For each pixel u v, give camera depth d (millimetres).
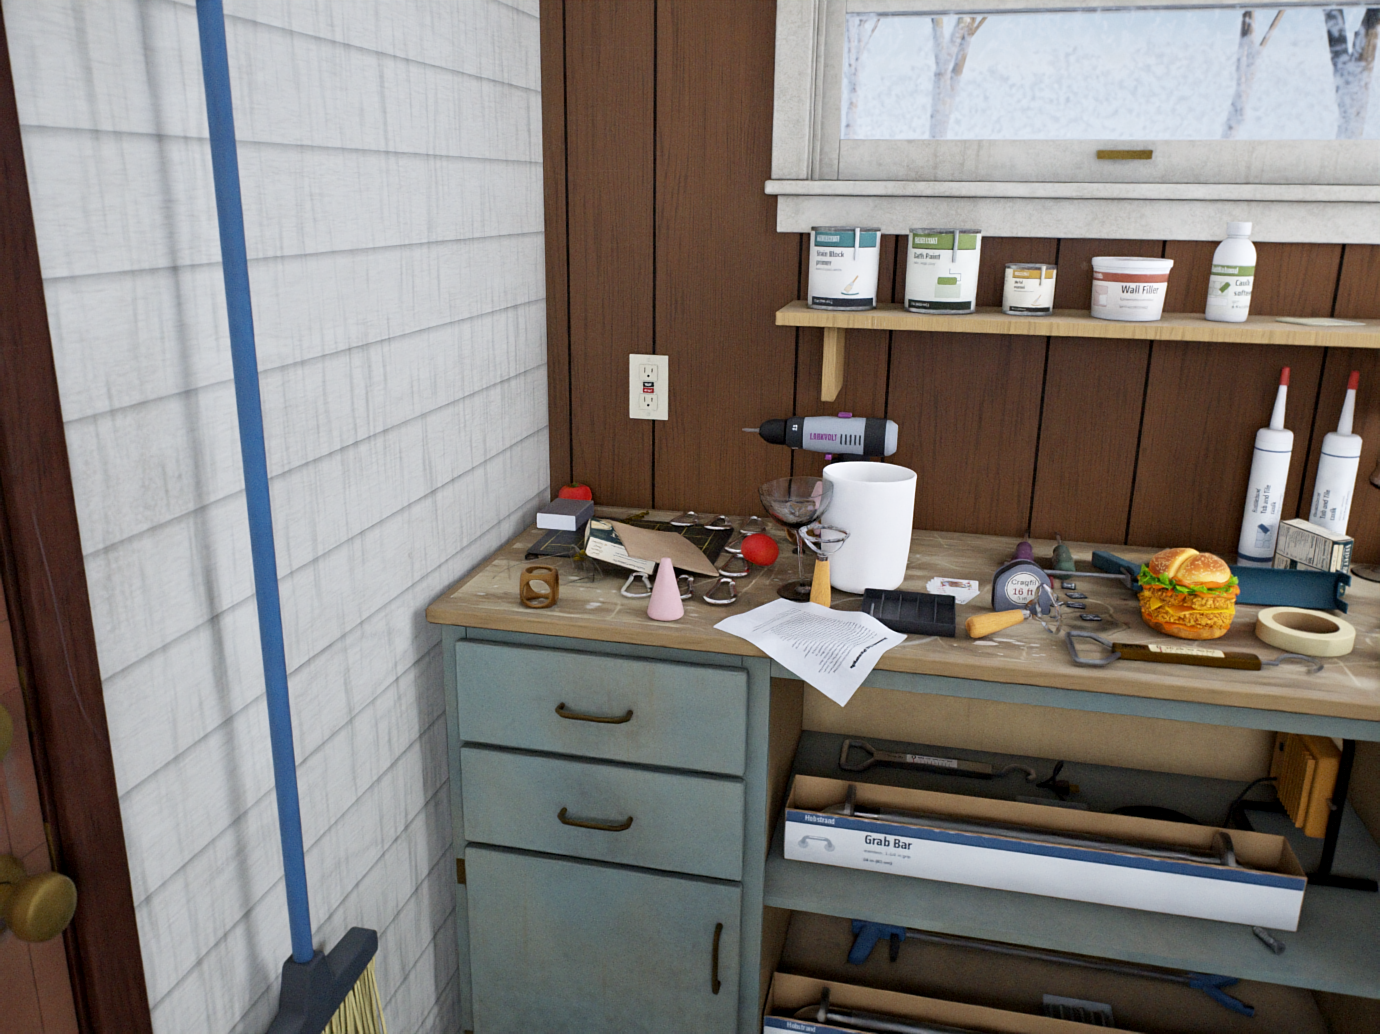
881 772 1905
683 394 1951
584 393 1993
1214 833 1597
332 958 1291
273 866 1245
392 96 1377
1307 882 1604
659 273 1902
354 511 1362
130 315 961
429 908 1670
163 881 1061
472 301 1657
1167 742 1902
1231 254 1579
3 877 864
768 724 1475
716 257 1873
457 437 1641
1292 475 1756
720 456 1966
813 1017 1777
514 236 1799
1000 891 1584
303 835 1303
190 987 1114
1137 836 1625
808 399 1902
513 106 1755
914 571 1692
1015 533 1882
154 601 1019
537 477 1989
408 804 1572
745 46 1772
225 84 961
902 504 1543
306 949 1205
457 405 1633
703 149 1830
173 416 1025
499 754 1561
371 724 1447
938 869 1601
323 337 1265
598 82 1840
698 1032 1611
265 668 1111
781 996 1856
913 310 1688
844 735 2033
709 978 1581
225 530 1114
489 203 1692
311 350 1242
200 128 1032
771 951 1824
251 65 1099
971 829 1615
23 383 836
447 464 1614
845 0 1749
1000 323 1605
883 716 2010
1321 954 1460
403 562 1501
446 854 1717
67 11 869
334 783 1364
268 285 1154
